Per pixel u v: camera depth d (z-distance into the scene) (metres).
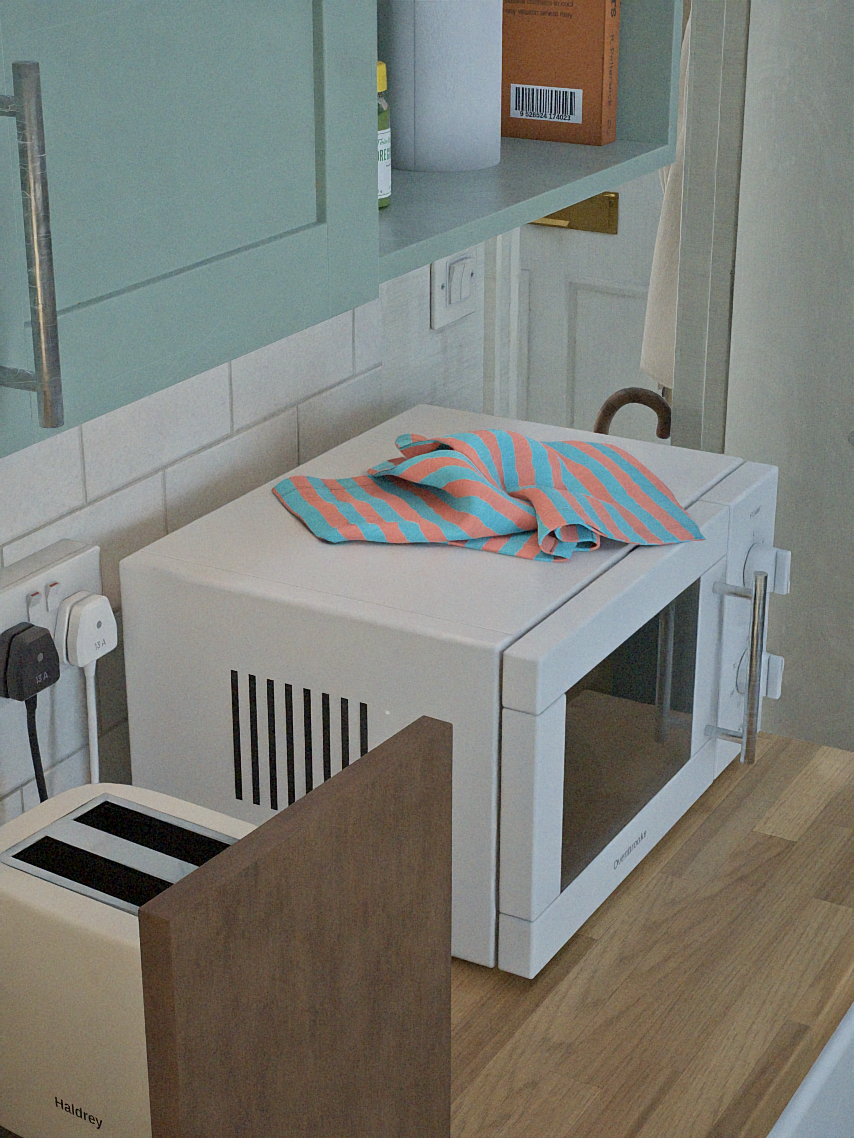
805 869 1.612
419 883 1.097
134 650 1.527
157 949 0.917
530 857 1.403
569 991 1.452
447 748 1.092
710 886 1.587
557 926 1.462
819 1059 1.492
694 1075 1.360
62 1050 1.221
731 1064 1.371
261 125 1.134
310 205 1.194
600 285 4.058
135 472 1.606
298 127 1.167
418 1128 1.156
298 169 1.176
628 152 1.647
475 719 1.387
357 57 1.194
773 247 2.660
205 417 1.677
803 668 2.656
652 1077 1.358
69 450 1.527
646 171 1.652
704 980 1.465
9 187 0.948
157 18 1.034
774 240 2.655
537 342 4.183
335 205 1.203
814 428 2.558
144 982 0.929
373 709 1.430
